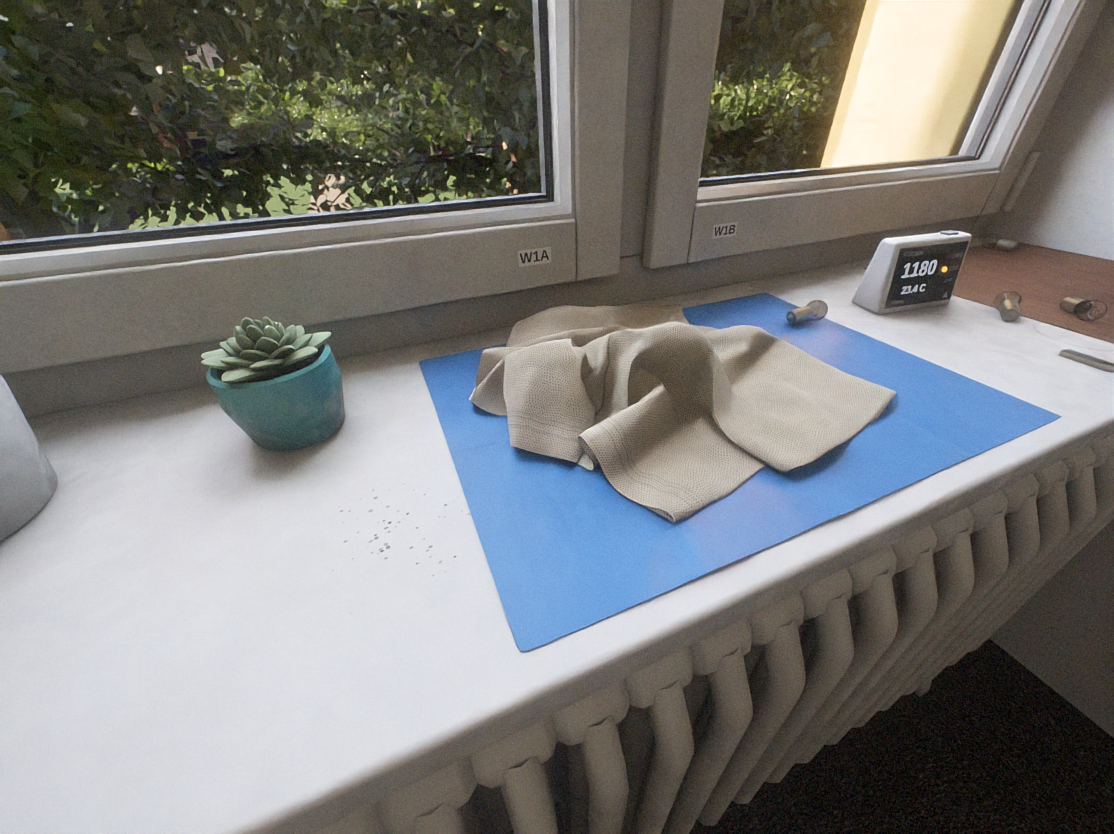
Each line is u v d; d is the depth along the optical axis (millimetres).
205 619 219
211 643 209
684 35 399
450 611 220
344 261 385
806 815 784
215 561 247
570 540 253
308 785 164
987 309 518
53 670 200
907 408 355
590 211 451
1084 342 446
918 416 345
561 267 470
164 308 352
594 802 338
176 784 165
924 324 487
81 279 323
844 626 394
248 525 268
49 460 321
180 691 192
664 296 573
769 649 382
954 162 674
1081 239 689
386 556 248
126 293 337
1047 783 815
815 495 276
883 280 495
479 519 267
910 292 504
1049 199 710
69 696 191
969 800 797
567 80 387
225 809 159
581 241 464
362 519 270
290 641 209
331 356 324
